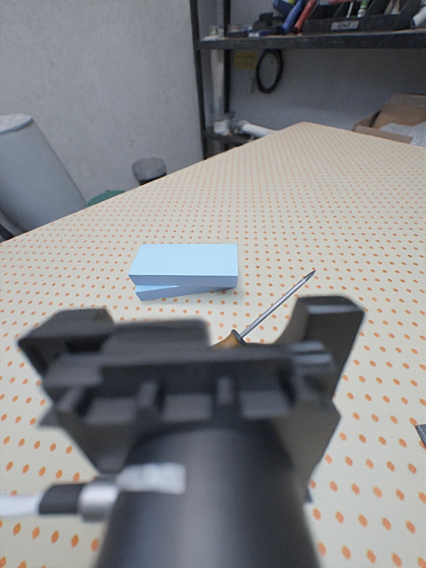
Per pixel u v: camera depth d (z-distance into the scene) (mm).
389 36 714
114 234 385
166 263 259
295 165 524
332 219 375
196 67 1383
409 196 408
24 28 929
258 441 51
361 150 560
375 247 324
